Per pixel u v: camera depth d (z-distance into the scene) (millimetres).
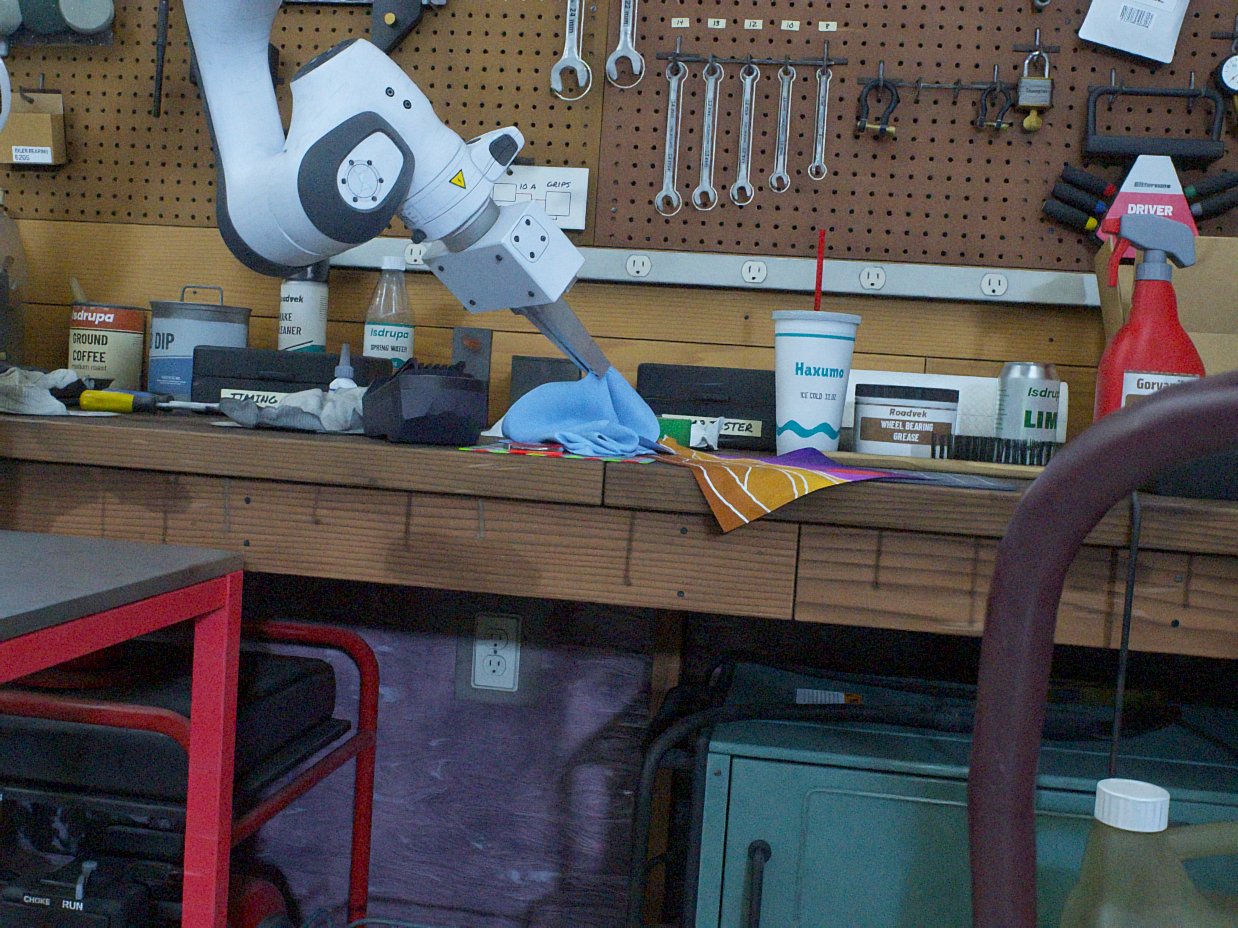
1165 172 1677
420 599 1919
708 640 1855
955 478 1186
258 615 1957
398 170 1068
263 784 1467
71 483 1226
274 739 1528
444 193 1120
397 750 1925
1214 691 1752
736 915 1263
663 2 1837
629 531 1149
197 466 1183
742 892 1261
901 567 1115
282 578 1941
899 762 1236
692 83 1812
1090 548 1092
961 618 1110
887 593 1118
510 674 1905
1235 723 1483
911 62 1766
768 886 1257
